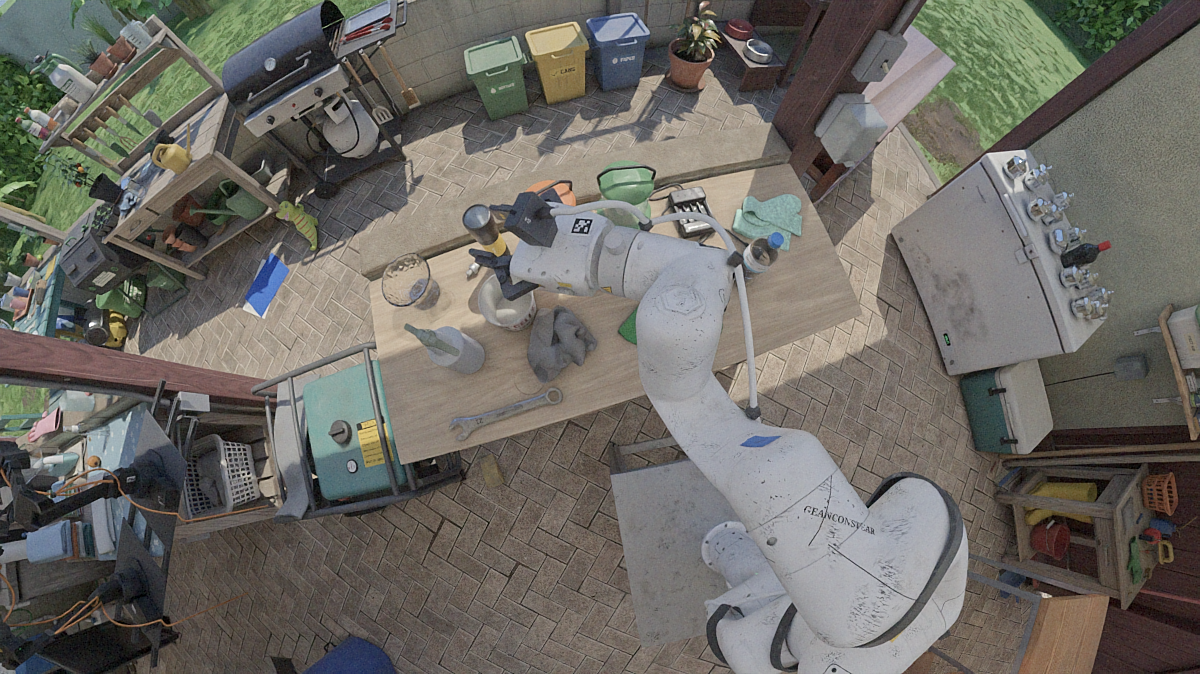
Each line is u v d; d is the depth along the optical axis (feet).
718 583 2.382
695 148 2.843
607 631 4.695
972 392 5.084
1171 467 2.092
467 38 5.648
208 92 3.795
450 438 2.450
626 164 2.158
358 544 4.943
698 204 2.747
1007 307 3.809
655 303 0.989
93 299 5.062
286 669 4.222
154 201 3.681
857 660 0.640
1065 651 1.562
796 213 2.791
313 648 4.401
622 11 6.019
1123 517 2.299
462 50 5.869
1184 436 1.940
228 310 5.876
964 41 8.122
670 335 0.942
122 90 2.684
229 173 4.256
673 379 1.092
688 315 0.945
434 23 5.063
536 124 6.599
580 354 2.423
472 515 5.106
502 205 1.509
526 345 2.589
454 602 4.778
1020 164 3.028
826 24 1.822
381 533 5.003
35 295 3.353
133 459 2.450
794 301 2.649
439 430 2.461
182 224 4.867
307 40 3.405
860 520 0.657
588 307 2.645
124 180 3.100
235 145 5.167
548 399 2.466
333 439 3.392
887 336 5.656
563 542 5.033
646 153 2.828
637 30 5.550
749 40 6.072
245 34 8.624
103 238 3.415
